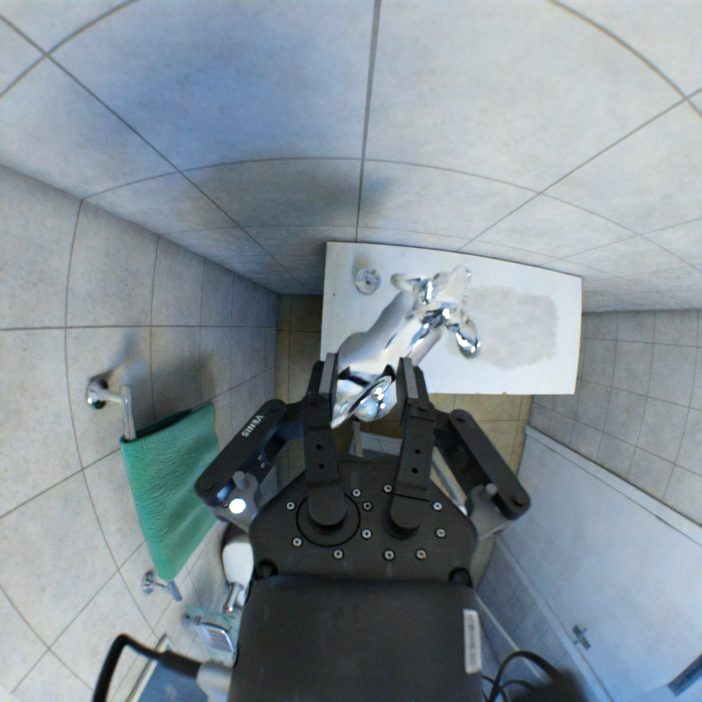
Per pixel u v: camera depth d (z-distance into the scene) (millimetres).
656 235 220
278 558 75
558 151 161
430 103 147
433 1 62
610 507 753
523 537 1307
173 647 326
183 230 424
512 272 522
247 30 81
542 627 838
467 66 104
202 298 643
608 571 632
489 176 234
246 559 690
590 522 840
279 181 283
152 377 458
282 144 210
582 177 183
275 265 748
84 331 283
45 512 181
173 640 348
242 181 276
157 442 359
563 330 534
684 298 415
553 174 196
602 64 60
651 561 453
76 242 242
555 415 1254
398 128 183
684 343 516
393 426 1496
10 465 146
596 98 88
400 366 162
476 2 56
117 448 349
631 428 738
